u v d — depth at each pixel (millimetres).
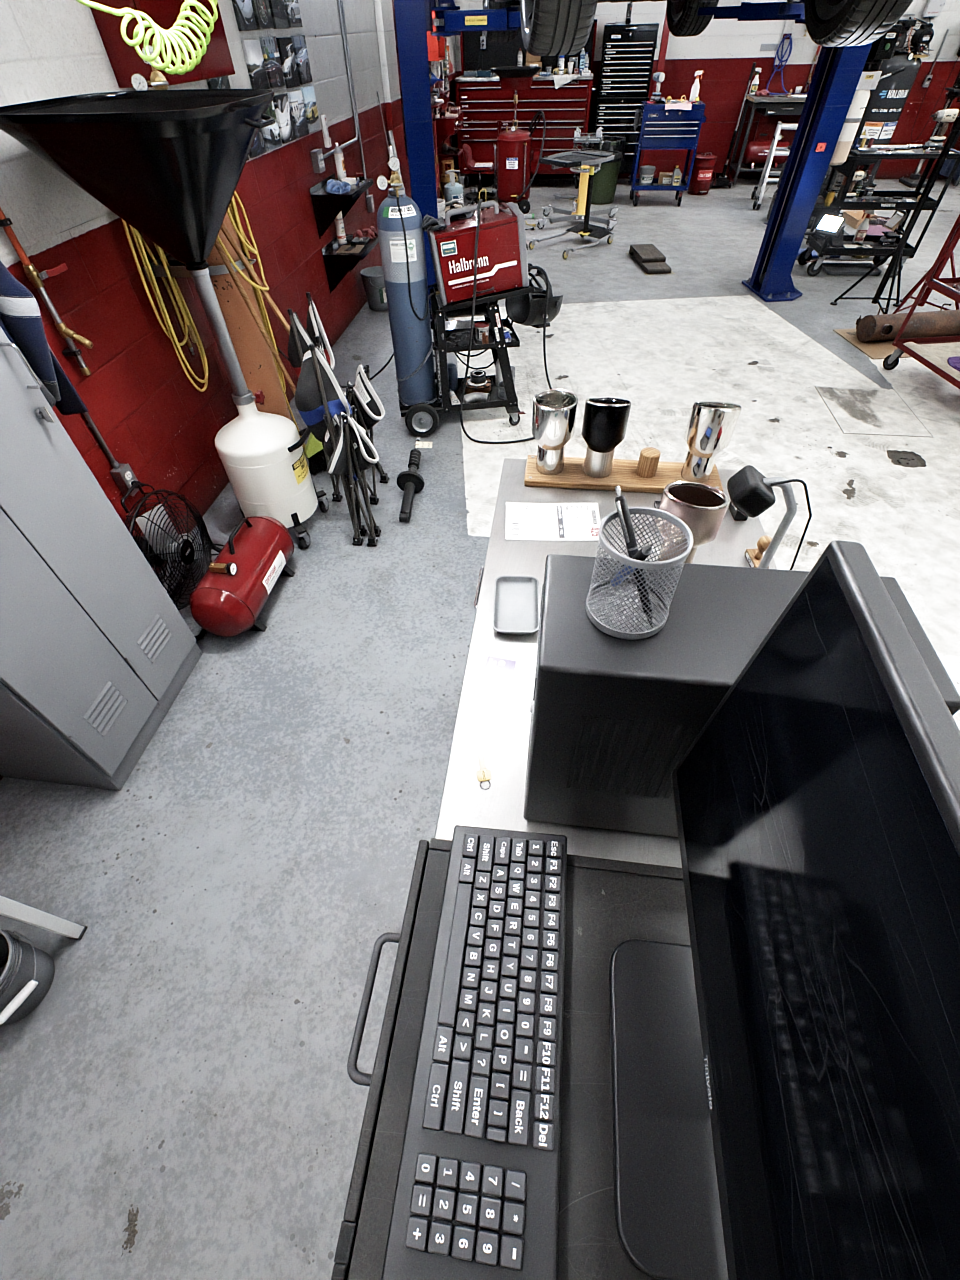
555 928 571
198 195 1611
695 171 7340
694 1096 491
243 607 2085
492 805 800
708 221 6540
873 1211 248
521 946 568
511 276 2823
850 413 3379
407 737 1918
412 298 2851
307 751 1889
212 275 2314
